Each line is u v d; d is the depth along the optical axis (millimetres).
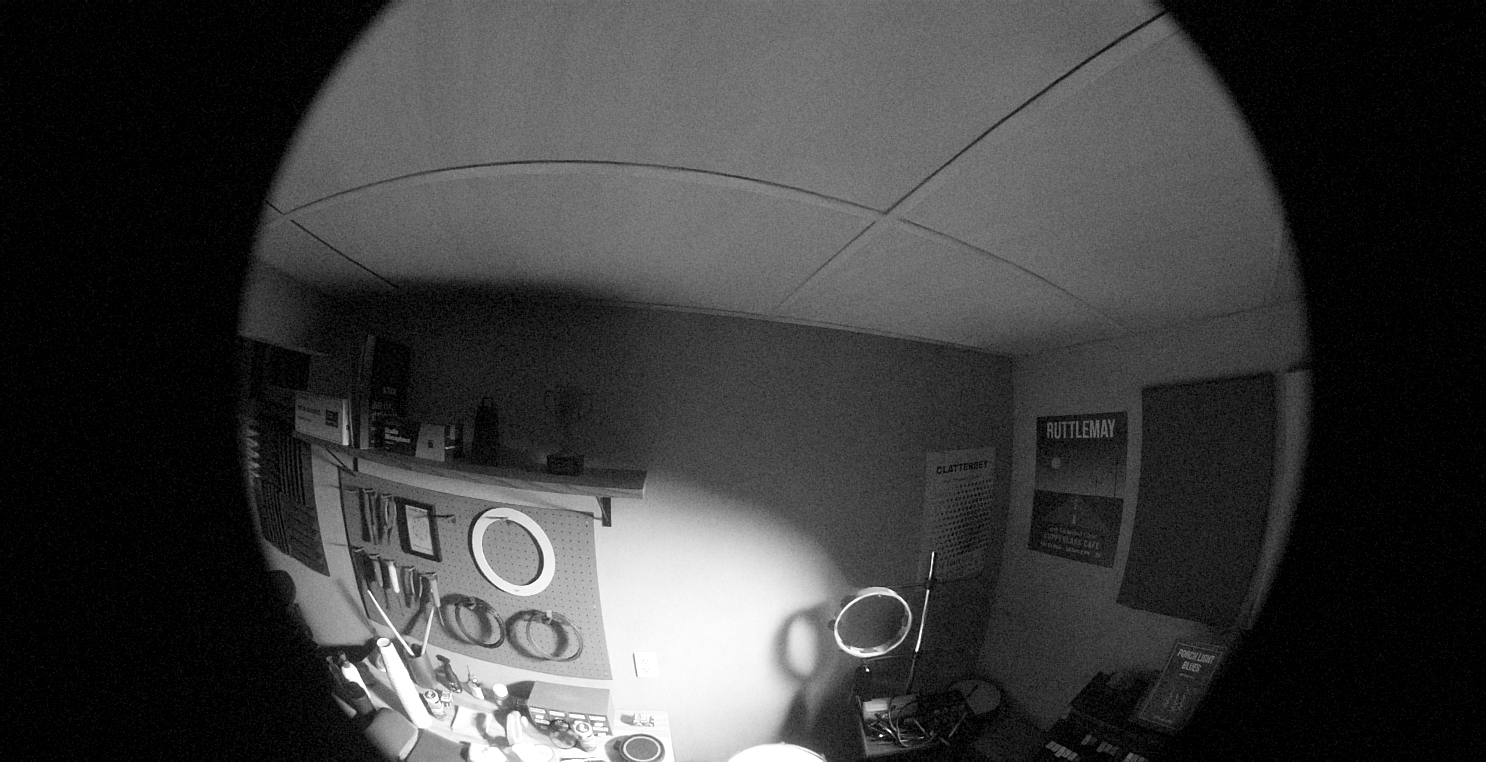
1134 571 680
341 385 601
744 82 259
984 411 1371
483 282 712
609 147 338
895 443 1210
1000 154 308
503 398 840
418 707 333
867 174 396
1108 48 113
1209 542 417
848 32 194
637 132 320
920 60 210
